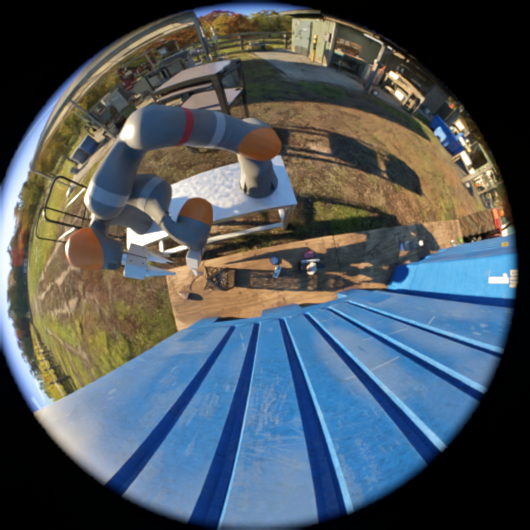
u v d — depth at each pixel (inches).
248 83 59.87
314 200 53.83
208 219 18.48
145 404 5.22
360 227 51.62
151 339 58.73
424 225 27.65
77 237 8.57
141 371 9.25
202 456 2.46
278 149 18.03
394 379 4.02
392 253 29.26
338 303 21.28
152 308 58.77
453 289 8.77
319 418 4.16
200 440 3.40
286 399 6.01
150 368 10.04
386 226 50.21
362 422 2.77
